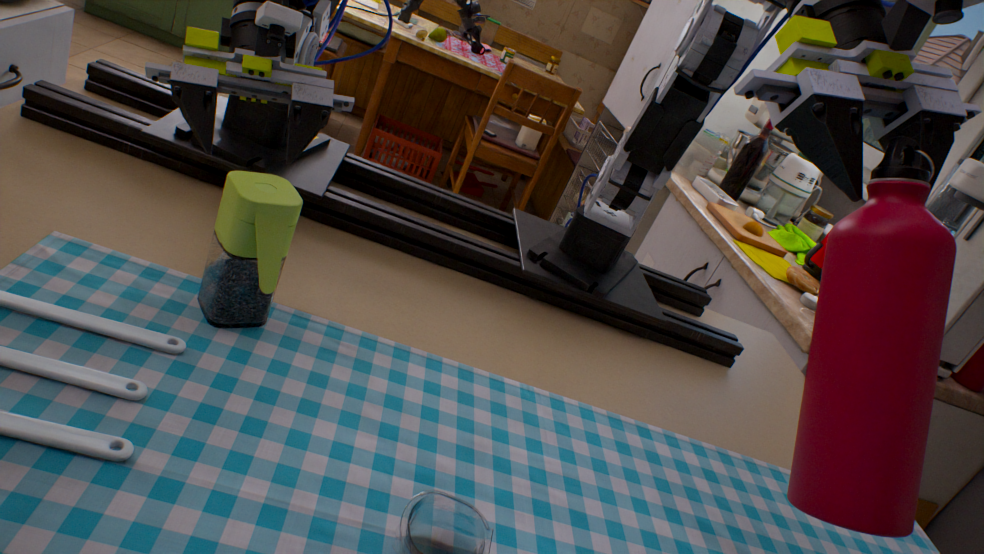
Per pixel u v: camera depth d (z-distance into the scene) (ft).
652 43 8.984
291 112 2.249
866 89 1.512
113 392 1.662
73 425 1.558
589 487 2.117
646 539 2.015
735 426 2.859
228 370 1.917
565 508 1.989
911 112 1.519
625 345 3.103
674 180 6.870
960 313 4.336
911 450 1.324
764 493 2.494
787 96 1.454
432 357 2.384
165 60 12.519
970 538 4.906
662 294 3.722
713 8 2.486
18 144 2.495
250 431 1.757
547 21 14.830
